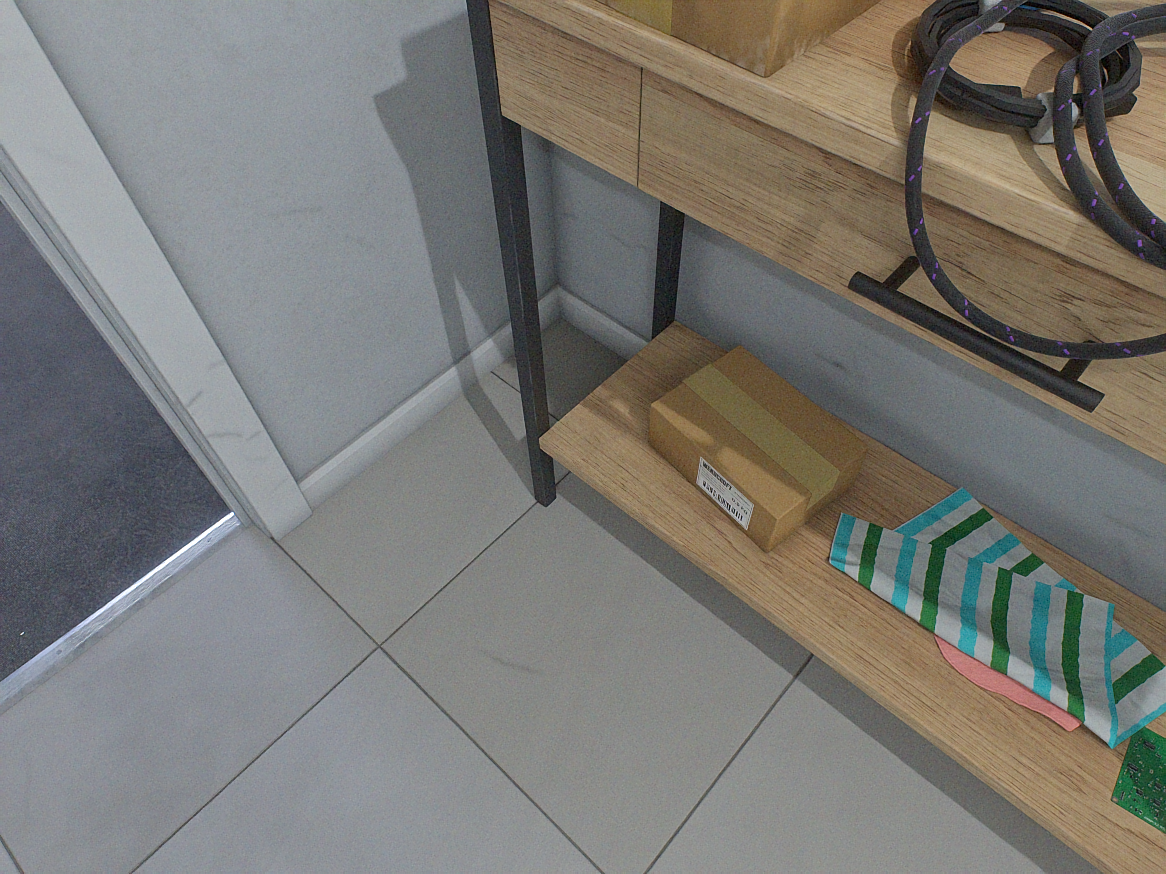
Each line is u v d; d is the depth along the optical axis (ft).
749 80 1.613
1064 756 2.763
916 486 3.404
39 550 4.026
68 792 3.360
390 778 3.353
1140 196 1.366
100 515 4.137
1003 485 3.350
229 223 2.925
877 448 3.522
